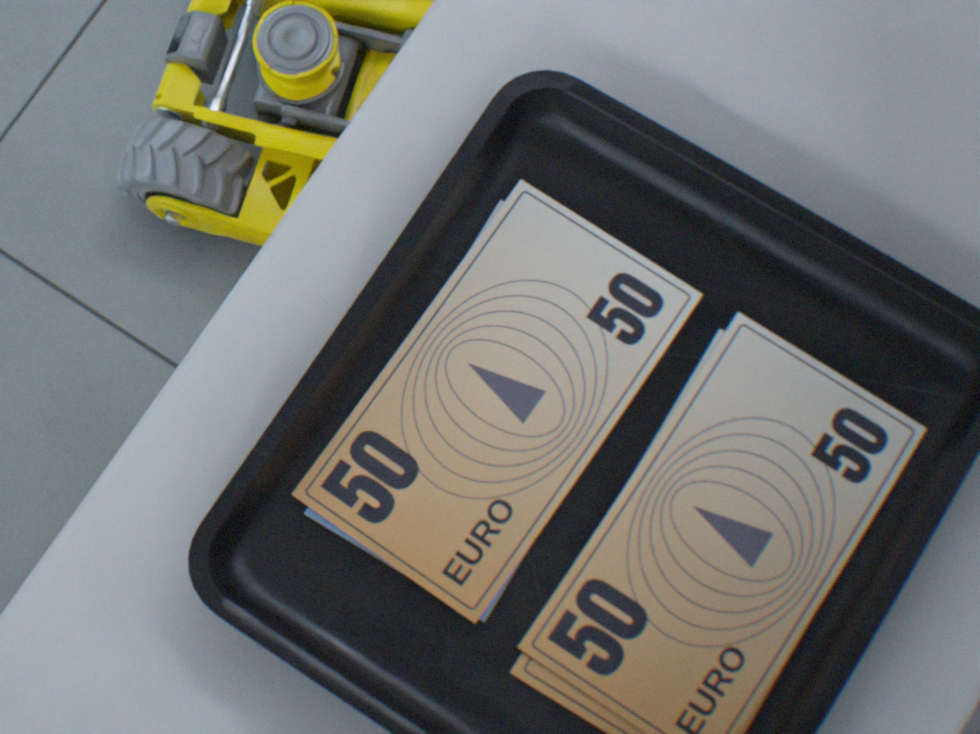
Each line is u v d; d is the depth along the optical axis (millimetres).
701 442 628
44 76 1955
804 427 623
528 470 634
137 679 636
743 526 615
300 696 625
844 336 634
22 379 1840
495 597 622
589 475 632
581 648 610
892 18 677
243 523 640
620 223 662
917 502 602
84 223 1889
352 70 1902
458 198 665
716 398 632
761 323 641
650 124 655
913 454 616
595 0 699
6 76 1962
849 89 670
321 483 644
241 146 1891
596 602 614
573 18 698
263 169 1783
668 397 637
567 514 629
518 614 619
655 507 622
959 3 675
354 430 649
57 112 1937
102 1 1975
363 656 623
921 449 615
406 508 636
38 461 1807
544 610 616
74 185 1905
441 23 706
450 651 619
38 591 653
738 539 614
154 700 633
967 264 640
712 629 605
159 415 669
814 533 610
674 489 624
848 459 617
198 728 627
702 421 630
